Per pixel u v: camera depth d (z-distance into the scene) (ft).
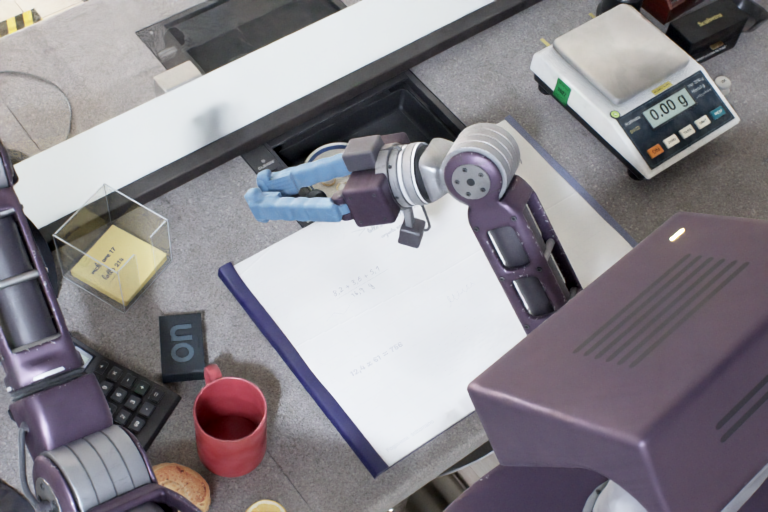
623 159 5.333
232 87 4.984
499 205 3.688
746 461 1.861
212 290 4.838
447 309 4.862
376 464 4.427
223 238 4.989
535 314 3.916
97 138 4.659
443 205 5.166
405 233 3.997
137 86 5.427
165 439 4.445
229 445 4.140
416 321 4.815
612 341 1.987
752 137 5.587
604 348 1.977
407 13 5.430
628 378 1.872
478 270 4.986
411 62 5.600
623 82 5.317
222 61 5.596
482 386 2.028
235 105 5.092
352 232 5.040
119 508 3.123
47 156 4.545
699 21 5.701
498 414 2.010
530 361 2.037
